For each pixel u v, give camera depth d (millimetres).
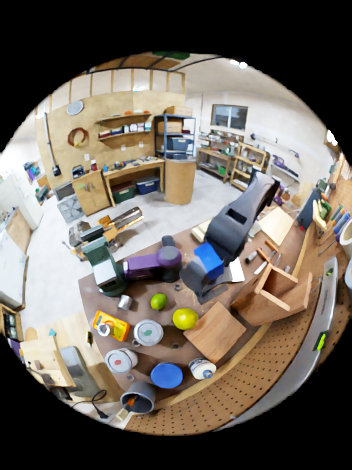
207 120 2893
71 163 1583
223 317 416
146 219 2162
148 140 2151
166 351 349
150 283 527
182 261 603
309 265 358
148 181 2508
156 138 2198
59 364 160
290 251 651
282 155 1770
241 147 2589
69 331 453
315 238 454
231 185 3330
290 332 178
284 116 990
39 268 1381
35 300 1019
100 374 330
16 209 1207
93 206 2146
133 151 2181
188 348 357
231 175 3371
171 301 480
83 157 1664
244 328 377
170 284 527
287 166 1816
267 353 184
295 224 870
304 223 834
